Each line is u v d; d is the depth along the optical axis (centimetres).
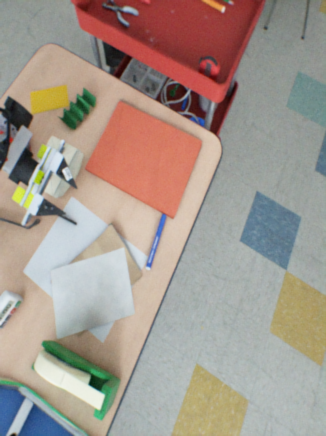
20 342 63.4
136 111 82.7
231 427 122.6
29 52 183.5
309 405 126.3
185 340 132.9
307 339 134.9
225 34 84.5
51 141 79.2
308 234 151.4
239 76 183.4
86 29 83.1
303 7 205.9
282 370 130.3
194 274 142.6
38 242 70.6
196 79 74.8
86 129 81.3
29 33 188.6
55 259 69.4
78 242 70.9
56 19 193.3
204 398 125.7
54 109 83.0
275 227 151.9
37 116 82.1
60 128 81.1
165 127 81.3
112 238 70.3
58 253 69.9
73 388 49.2
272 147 167.5
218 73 76.9
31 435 57.0
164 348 131.5
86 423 59.1
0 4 196.0
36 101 83.6
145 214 73.9
